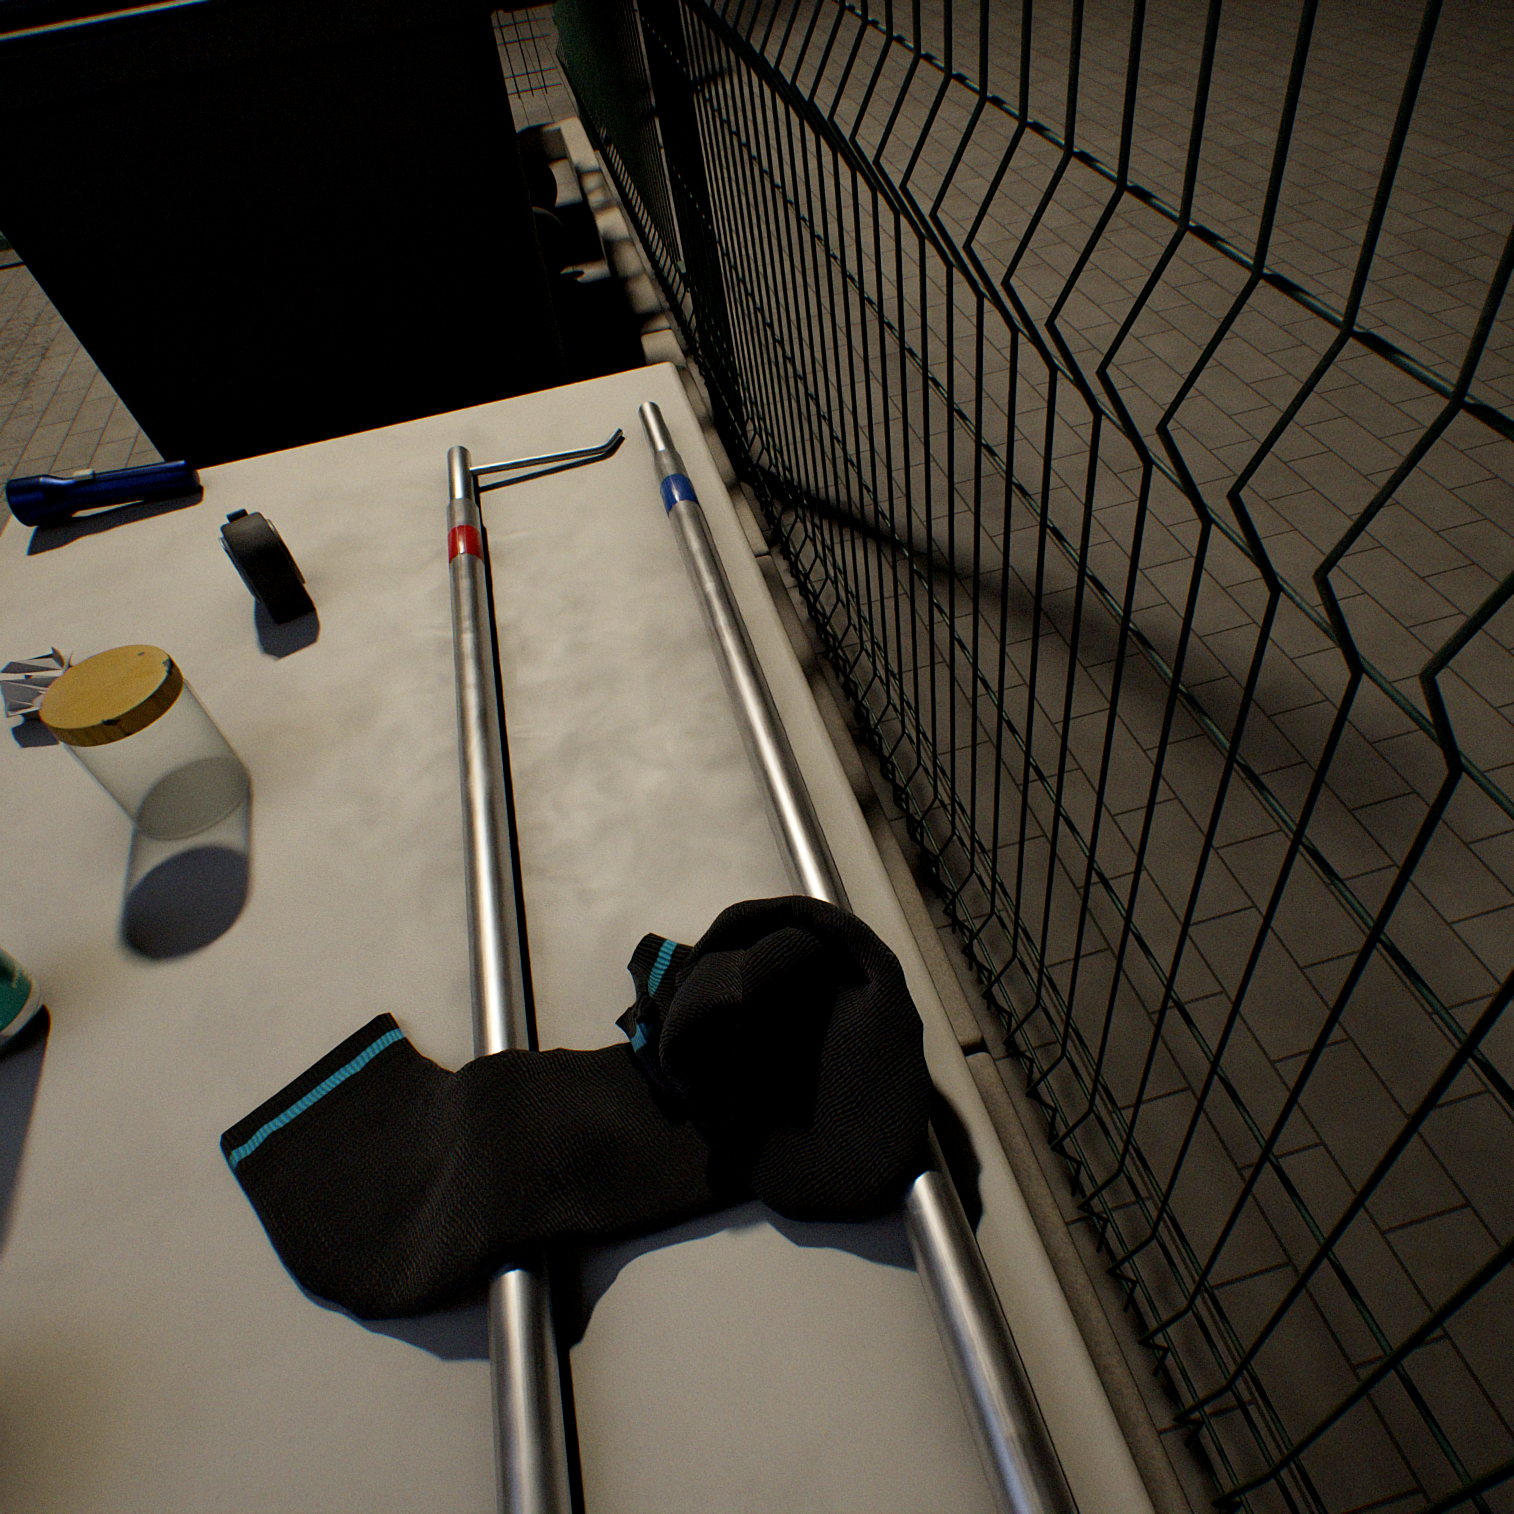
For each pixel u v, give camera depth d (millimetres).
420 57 1179
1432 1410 973
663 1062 434
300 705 703
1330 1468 952
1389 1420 971
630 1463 380
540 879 574
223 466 952
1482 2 3921
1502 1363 991
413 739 666
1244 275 2611
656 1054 458
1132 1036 1261
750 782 606
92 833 641
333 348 1372
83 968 569
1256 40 3929
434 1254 419
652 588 747
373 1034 508
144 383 1337
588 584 759
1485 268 2488
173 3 1083
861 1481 368
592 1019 510
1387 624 1697
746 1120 439
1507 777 1460
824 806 587
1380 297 2451
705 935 478
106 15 1080
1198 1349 1029
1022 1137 1082
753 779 607
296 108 1179
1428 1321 429
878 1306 407
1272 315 2453
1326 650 1673
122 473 899
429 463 911
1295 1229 1093
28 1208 476
